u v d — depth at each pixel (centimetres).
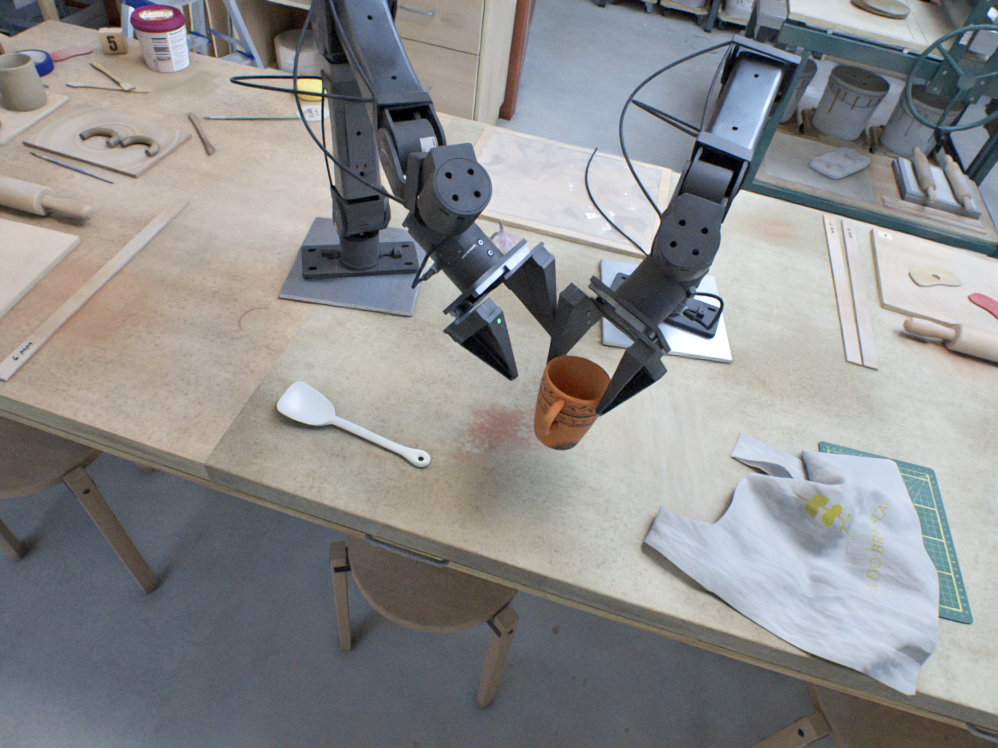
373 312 103.9
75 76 142.6
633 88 351.2
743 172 70.4
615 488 87.3
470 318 67.4
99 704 130.1
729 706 144.7
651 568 80.1
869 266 129.1
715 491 88.8
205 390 90.1
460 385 96.0
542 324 78.0
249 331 98.3
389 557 110.7
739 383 103.0
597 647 150.3
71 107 133.9
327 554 157.6
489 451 88.9
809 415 100.2
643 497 86.8
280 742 129.8
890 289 122.9
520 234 122.1
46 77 141.0
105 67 146.6
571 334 76.1
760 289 119.7
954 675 75.2
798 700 147.2
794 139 279.1
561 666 146.5
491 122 296.3
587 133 311.4
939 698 73.4
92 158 121.3
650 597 77.6
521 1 271.3
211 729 129.8
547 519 83.0
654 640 152.9
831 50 212.6
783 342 110.8
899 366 110.3
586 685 144.3
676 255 63.0
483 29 239.9
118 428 84.3
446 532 80.1
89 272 102.6
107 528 125.1
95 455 118.3
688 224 63.1
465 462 87.2
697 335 107.9
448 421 91.4
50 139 123.9
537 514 83.3
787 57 76.5
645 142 312.3
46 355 90.7
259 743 129.2
